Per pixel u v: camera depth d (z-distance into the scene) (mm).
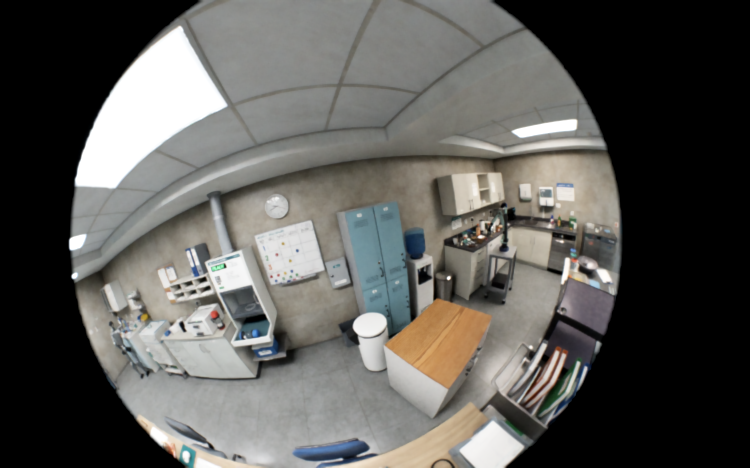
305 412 1045
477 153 2136
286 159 1284
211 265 1342
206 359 1230
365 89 718
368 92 753
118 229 614
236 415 844
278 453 497
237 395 1150
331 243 1996
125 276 1015
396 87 707
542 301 1136
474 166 2515
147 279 1262
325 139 1235
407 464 202
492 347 1135
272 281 1855
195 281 1365
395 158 2049
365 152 1648
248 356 1549
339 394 1263
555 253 1305
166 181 793
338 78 587
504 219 1563
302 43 309
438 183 2273
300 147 1195
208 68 226
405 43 336
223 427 603
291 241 1853
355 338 1425
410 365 854
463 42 226
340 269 1977
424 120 946
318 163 1690
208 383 1202
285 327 1995
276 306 1925
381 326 1412
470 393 786
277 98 628
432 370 733
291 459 454
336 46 360
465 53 295
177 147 553
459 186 2036
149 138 302
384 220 1638
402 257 1761
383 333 1392
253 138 953
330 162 1769
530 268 1915
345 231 1703
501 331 1252
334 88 670
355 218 1557
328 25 238
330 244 1994
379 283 1732
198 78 241
